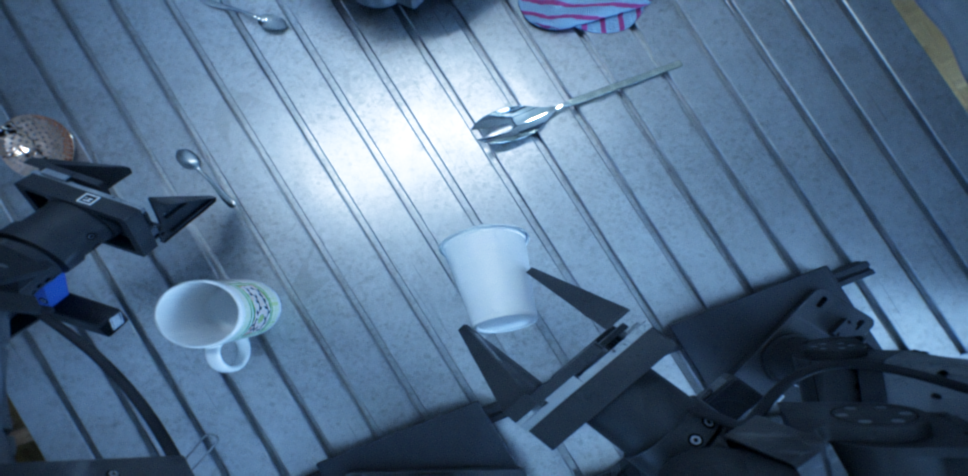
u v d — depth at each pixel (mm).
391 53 620
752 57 621
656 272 608
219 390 600
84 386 599
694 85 619
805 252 609
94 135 614
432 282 606
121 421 598
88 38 620
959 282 608
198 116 615
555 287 350
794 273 620
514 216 610
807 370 311
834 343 475
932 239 610
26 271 384
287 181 612
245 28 622
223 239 608
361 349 602
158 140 614
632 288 619
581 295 331
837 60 621
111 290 606
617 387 294
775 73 628
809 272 582
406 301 606
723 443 289
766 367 561
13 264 381
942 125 617
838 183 613
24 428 1007
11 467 230
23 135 604
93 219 464
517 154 614
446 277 607
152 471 277
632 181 613
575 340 604
